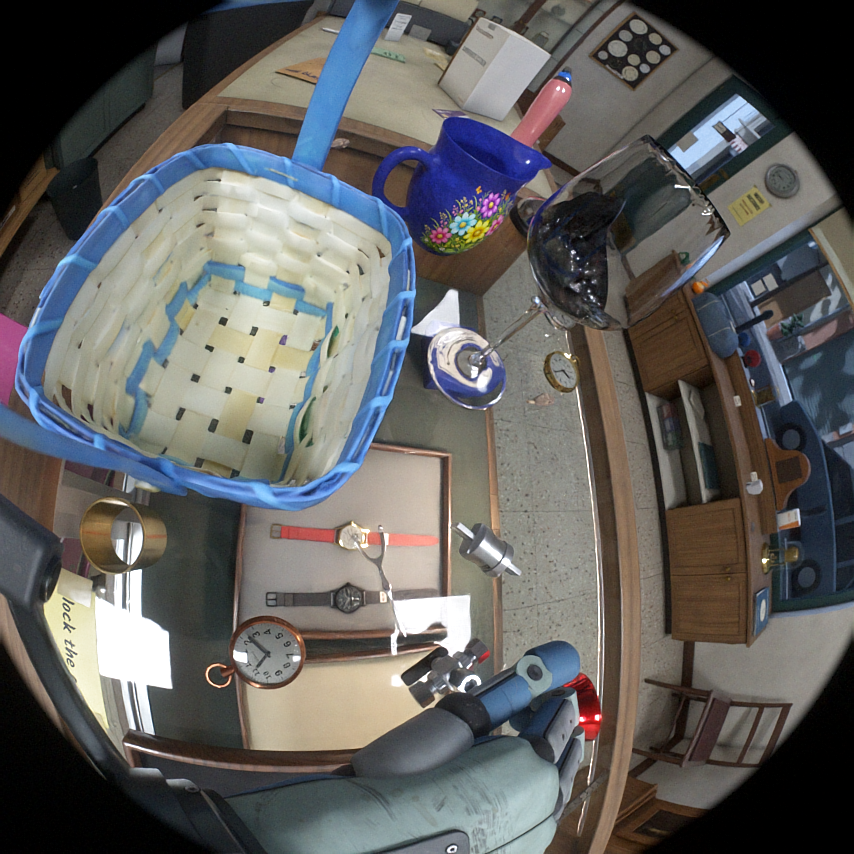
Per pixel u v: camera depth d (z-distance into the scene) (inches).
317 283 9.06
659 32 44.29
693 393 69.42
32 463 5.62
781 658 40.31
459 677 6.91
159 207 5.33
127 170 41.65
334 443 6.02
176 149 9.76
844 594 32.72
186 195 5.89
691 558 60.28
